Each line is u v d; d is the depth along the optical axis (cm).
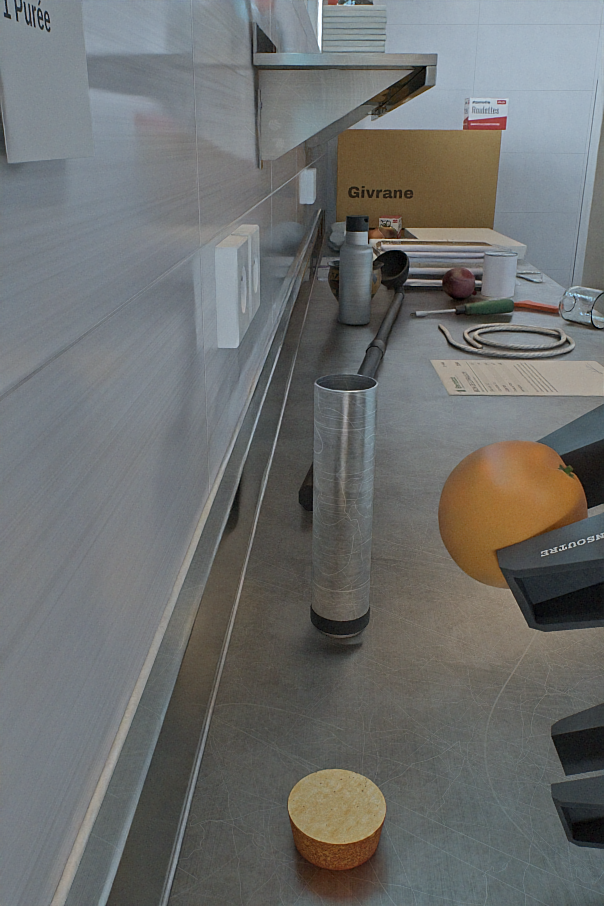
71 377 32.4
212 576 57.1
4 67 22.2
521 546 26.1
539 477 26.8
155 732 40.9
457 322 178.4
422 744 54.5
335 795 47.2
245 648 64.6
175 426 52.9
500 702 58.6
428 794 50.4
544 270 449.7
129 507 41.8
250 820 48.4
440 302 199.8
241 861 45.7
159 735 41.1
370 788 47.8
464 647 64.9
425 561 78.0
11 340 26.4
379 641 65.6
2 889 26.8
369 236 288.6
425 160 324.5
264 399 92.9
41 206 28.7
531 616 26.0
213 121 64.8
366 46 117.7
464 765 52.7
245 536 76.9
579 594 26.2
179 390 54.0
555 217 439.3
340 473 60.5
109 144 36.7
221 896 43.6
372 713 57.4
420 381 135.3
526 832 47.7
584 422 31.8
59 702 31.9
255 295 82.0
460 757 53.4
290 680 60.8
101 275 36.0
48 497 30.1
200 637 52.7
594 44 408.6
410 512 88.2
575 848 46.6
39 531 29.3
